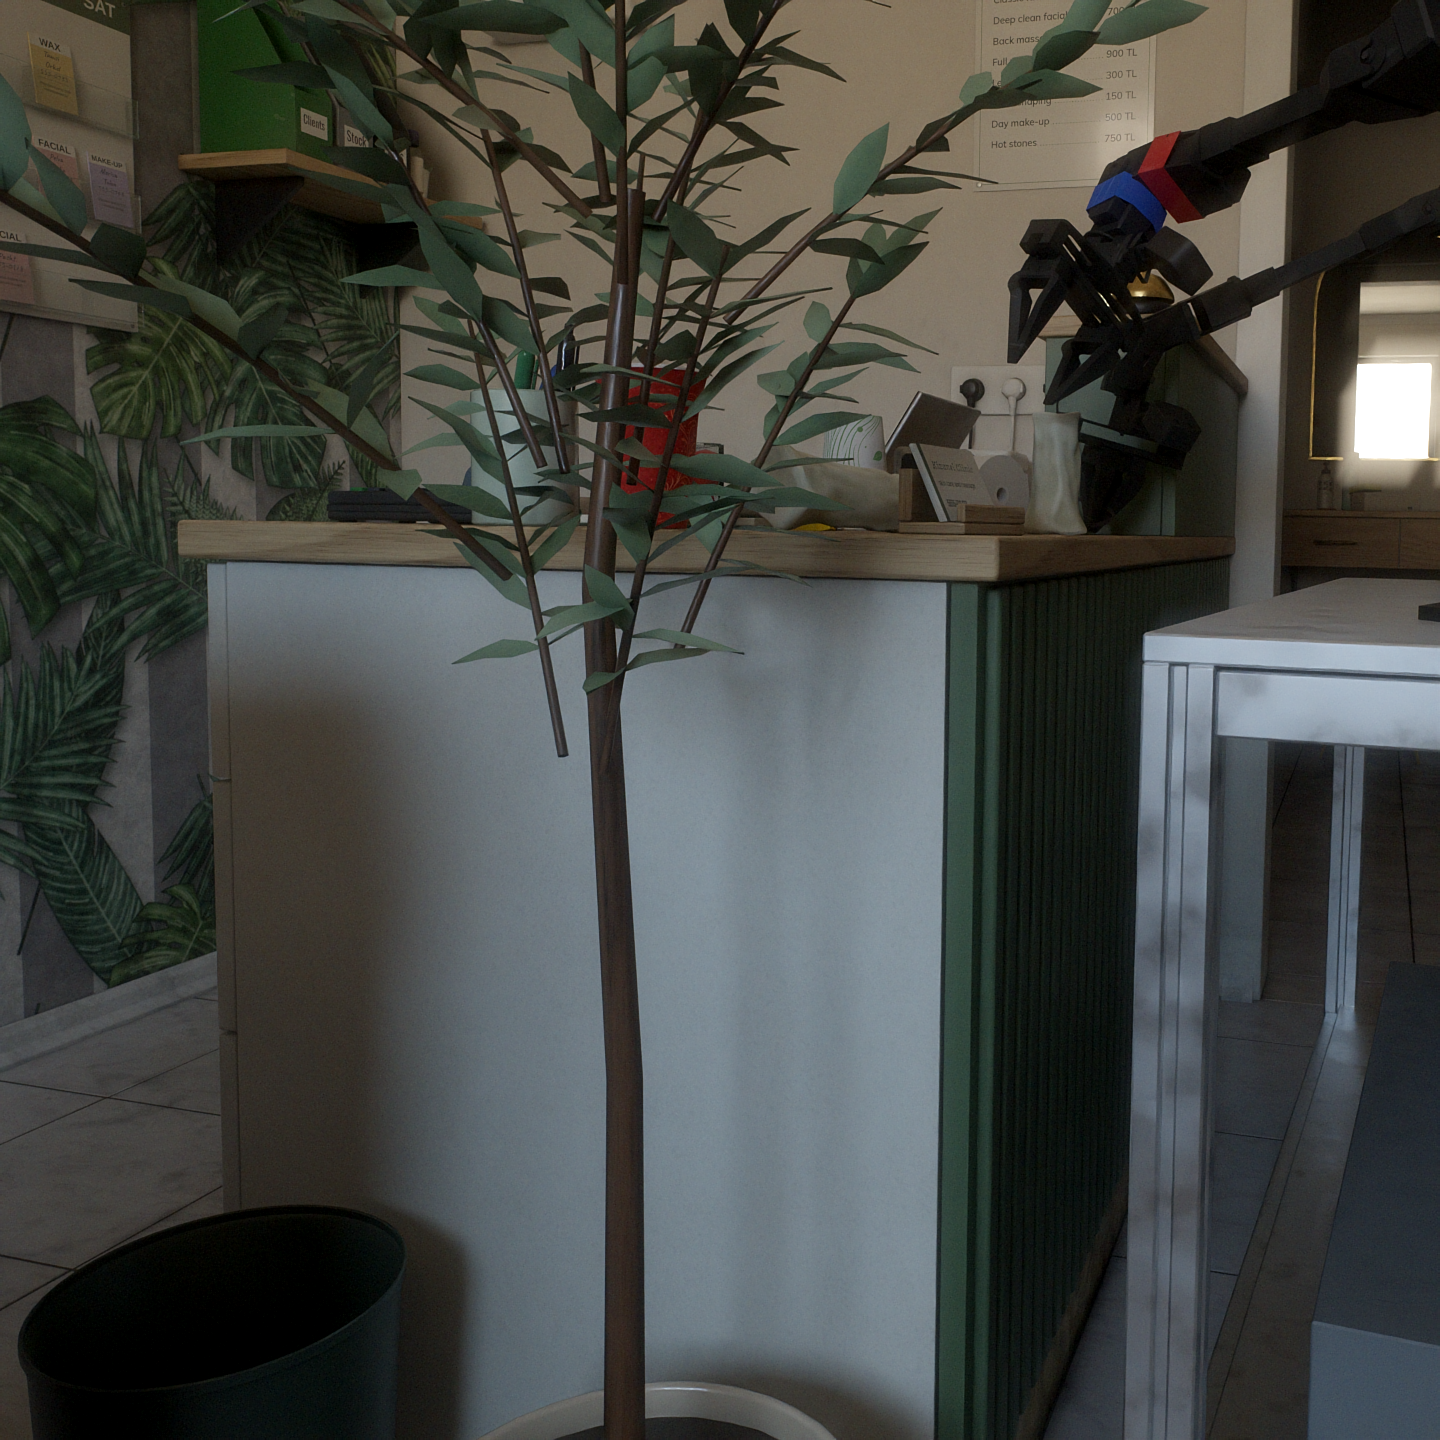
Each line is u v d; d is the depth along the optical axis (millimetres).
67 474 1923
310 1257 957
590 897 931
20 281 1824
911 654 859
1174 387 1535
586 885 931
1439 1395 853
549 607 924
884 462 1309
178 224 2084
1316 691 701
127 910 2043
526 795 939
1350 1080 1520
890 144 2288
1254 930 2206
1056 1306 1105
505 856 946
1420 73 952
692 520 713
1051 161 2217
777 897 894
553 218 2461
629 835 920
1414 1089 1248
